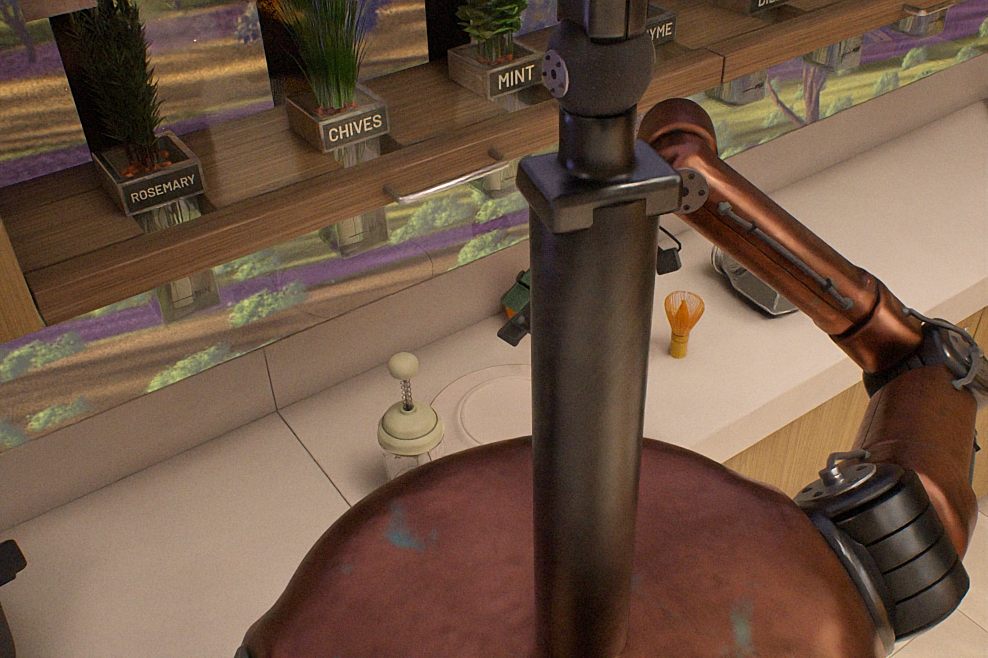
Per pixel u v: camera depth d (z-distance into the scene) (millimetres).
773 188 1897
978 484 2258
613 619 506
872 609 617
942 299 1611
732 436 1419
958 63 2065
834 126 1911
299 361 1423
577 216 356
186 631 1146
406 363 1167
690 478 637
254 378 1391
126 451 1326
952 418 861
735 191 911
